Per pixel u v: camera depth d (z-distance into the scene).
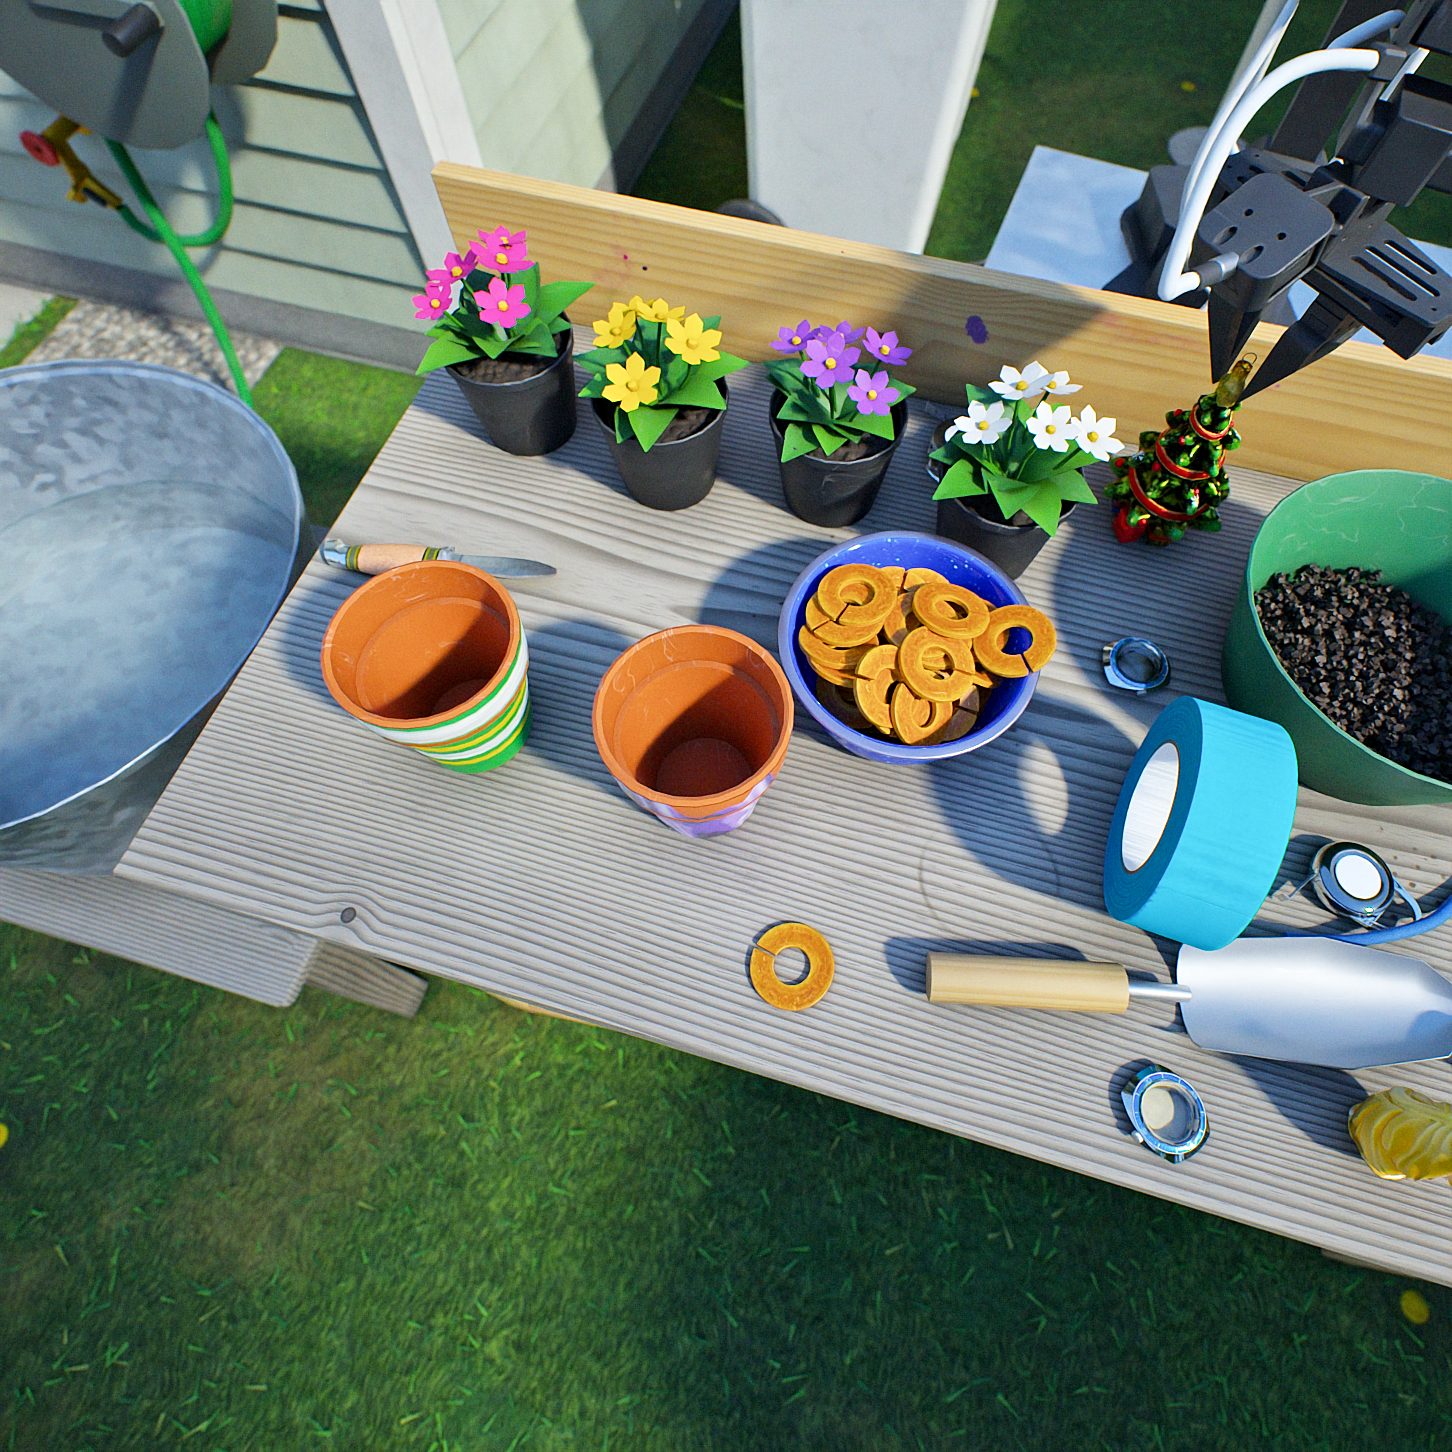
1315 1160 0.484
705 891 0.547
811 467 0.606
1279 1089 0.501
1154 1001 0.521
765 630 0.634
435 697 0.594
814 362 0.554
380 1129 1.210
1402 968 0.516
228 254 1.720
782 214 1.851
